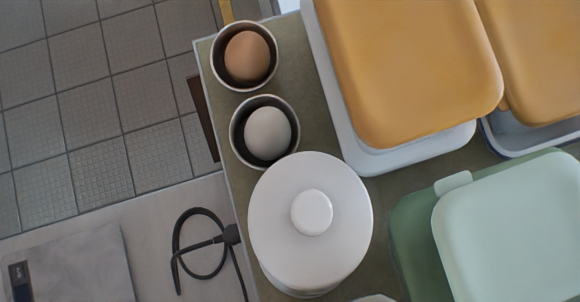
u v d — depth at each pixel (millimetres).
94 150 1675
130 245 1068
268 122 587
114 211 1081
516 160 549
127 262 1041
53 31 1753
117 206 1084
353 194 520
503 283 467
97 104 1705
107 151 1675
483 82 498
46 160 1667
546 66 568
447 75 500
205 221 1081
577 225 478
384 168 561
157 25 1762
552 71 567
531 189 484
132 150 1677
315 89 660
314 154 528
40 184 1651
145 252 1066
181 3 1778
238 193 633
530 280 468
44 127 1687
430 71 500
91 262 1039
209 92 657
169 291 1052
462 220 478
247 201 631
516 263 471
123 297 1026
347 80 496
